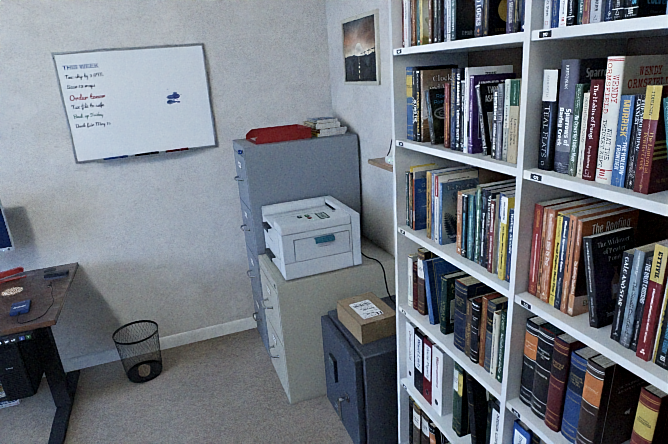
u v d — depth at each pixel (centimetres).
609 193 84.9
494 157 118.4
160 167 273.6
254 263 278.9
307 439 221.3
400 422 199.5
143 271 286.9
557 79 95.9
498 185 128.4
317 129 267.6
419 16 139.8
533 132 103.0
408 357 187.4
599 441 104.1
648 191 80.6
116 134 258.9
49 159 251.1
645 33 85.4
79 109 248.7
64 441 227.8
